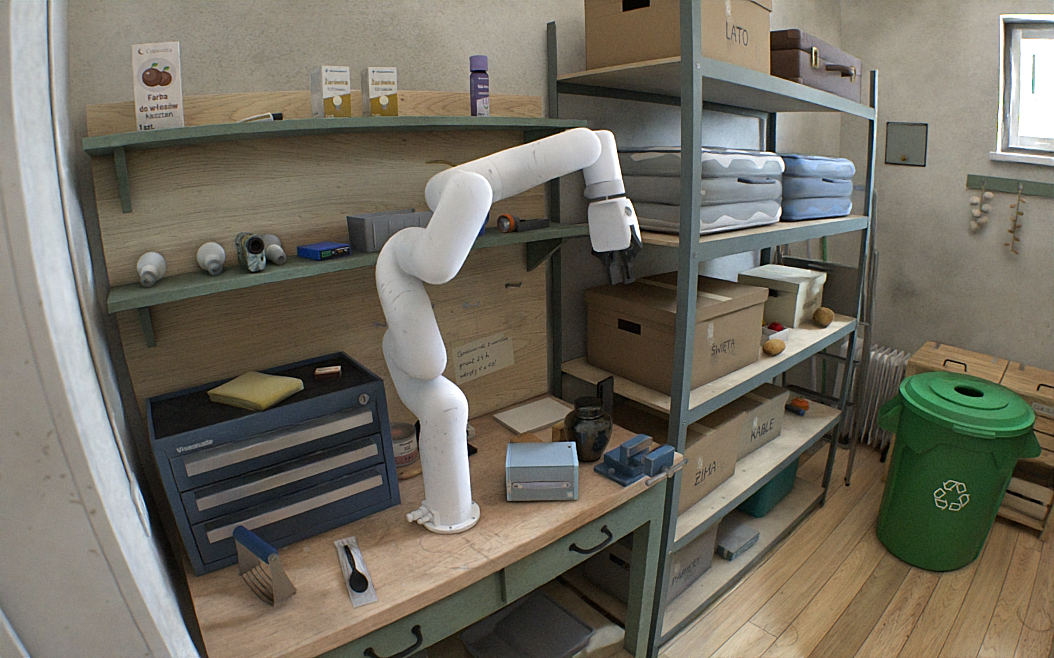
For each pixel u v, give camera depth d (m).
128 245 0.943
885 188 2.729
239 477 0.941
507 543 1.051
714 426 1.711
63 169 0.680
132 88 0.903
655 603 1.604
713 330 1.536
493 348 1.579
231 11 0.982
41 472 0.381
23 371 0.361
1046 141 2.062
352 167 1.207
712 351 1.557
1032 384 1.991
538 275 1.624
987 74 2.134
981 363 2.270
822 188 1.803
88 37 0.820
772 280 2.076
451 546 1.044
